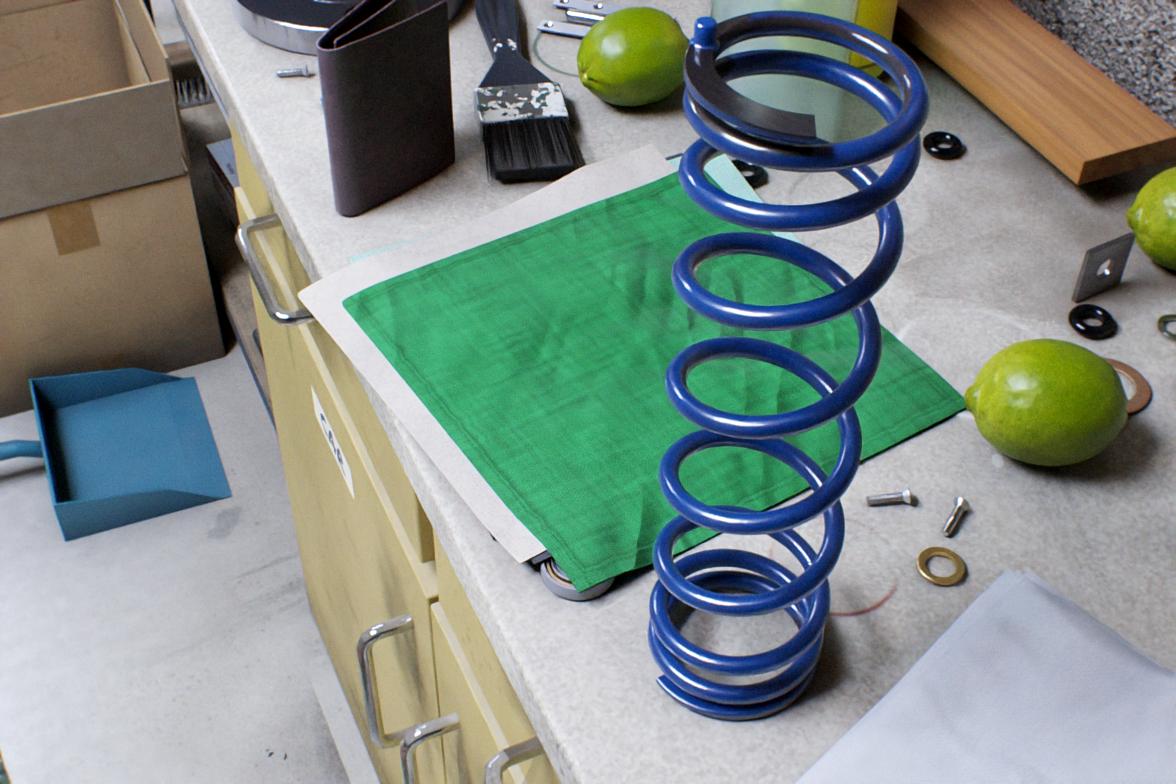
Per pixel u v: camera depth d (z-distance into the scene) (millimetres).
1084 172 784
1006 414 632
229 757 1451
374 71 739
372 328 709
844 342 712
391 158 780
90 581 1609
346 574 1141
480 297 727
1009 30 879
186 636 1558
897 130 392
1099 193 819
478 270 742
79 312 1742
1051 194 817
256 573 1624
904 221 795
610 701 565
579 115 863
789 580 585
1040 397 625
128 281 1744
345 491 1022
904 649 586
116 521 1659
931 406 683
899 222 439
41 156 1571
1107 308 745
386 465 854
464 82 886
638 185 801
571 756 547
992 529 634
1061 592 609
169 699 1499
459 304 722
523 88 855
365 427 885
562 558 601
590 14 933
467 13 948
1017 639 583
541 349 700
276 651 1547
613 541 612
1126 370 707
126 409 1799
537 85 858
